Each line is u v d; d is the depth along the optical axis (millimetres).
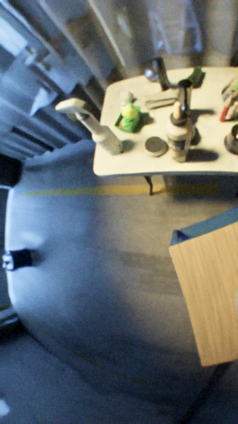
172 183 1124
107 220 1315
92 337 1247
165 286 1049
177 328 947
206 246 351
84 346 1276
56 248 1547
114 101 535
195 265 355
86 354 1254
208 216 990
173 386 798
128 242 1214
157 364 932
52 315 1517
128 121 432
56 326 1479
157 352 963
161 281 1067
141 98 485
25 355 1278
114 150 460
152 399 823
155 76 407
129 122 438
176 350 903
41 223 1702
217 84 368
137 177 1246
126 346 1088
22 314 1860
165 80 381
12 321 1714
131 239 1207
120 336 1128
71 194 1528
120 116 460
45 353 1482
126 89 520
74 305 1378
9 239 2095
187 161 398
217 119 367
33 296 1705
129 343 1082
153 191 1178
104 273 1271
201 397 631
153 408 716
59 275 1497
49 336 1535
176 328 951
